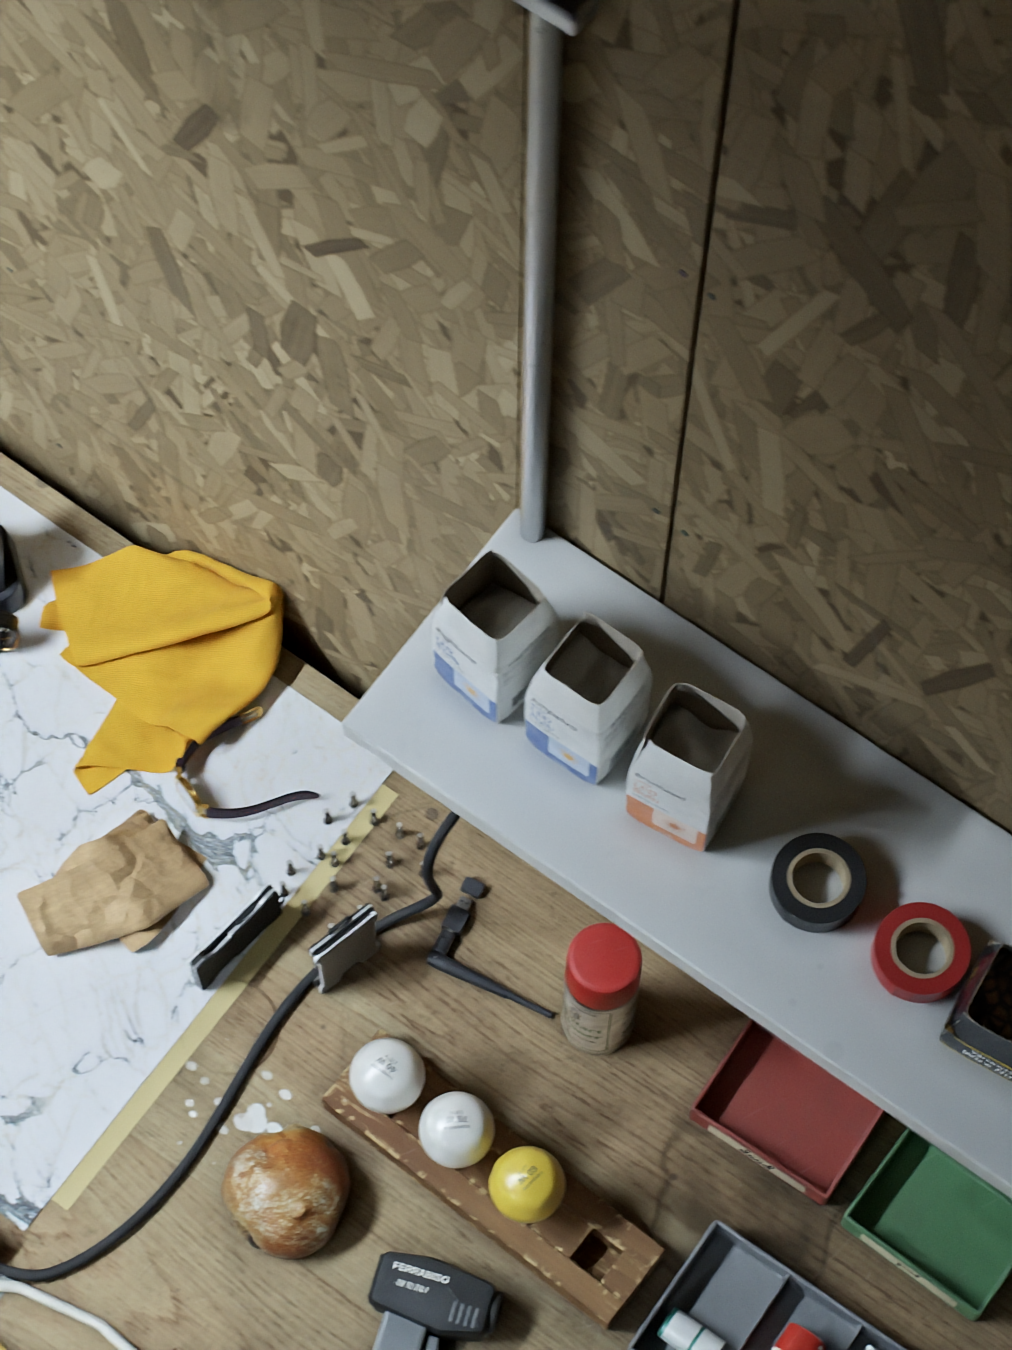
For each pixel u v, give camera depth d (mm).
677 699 1963
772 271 1628
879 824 2014
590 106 1611
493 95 1669
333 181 1884
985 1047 1921
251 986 2520
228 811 2552
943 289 1534
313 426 2236
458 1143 2360
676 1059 2498
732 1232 2413
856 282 1582
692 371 1793
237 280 2107
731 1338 2407
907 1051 1955
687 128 1567
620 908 1991
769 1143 2467
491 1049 2501
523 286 1832
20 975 2522
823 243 1572
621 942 2359
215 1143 2469
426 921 2543
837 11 1400
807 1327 2410
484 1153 2380
